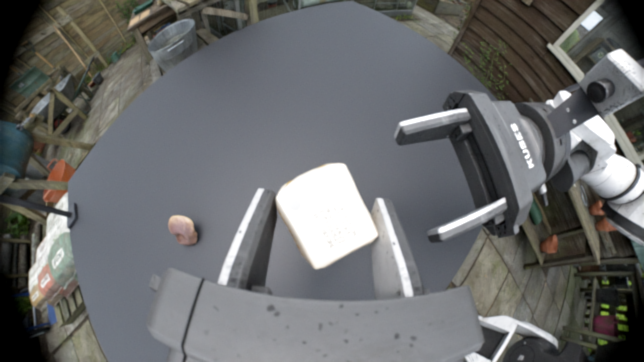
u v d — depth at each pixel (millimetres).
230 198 307
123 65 1607
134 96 1336
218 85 396
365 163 354
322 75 429
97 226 224
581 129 78
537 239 914
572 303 843
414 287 58
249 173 326
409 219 325
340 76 433
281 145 351
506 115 111
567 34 282
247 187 317
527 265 1030
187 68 420
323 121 379
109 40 1376
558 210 842
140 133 331
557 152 85
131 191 279
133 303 191
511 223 96
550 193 893
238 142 345
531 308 895
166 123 347
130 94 1348
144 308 196
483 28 737
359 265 290
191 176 312
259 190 99
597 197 451
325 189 91
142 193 283
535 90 680
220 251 274
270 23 527
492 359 187
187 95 380
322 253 88
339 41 499
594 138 69
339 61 457
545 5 288
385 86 438
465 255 308
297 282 272
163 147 325
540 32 409
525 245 1157
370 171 350
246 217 81
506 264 1086
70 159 914
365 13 625
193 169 317
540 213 880
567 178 95
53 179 576
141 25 638
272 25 520
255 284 66
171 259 252
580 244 637
